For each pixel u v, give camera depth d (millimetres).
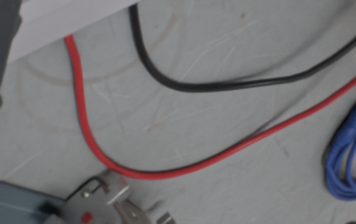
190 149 376
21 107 298
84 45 294
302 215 490
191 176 392
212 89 348
